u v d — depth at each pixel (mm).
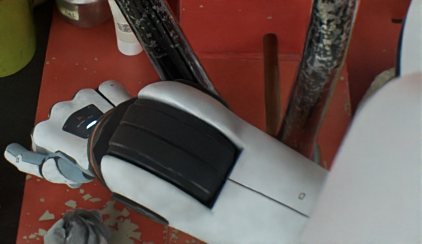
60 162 586
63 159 584
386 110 138
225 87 745
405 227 119
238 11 718
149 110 448
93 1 810
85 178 581
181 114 442
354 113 756
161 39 529
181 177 435
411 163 127
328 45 415
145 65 806
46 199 719
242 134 458
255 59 761
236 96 738
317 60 427
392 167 127
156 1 521
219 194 450
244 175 450
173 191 432
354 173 132
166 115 442
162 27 526
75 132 585
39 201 718
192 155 437
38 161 621
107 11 836
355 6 400
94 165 521
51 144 594
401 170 126
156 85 460
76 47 825
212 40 752
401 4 838
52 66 812
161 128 439
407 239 117
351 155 137
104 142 503
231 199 447
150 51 537
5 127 779
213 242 452
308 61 433
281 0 702
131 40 795
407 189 123
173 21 532
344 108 722
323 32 410
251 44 752
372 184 127
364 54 799
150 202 437
